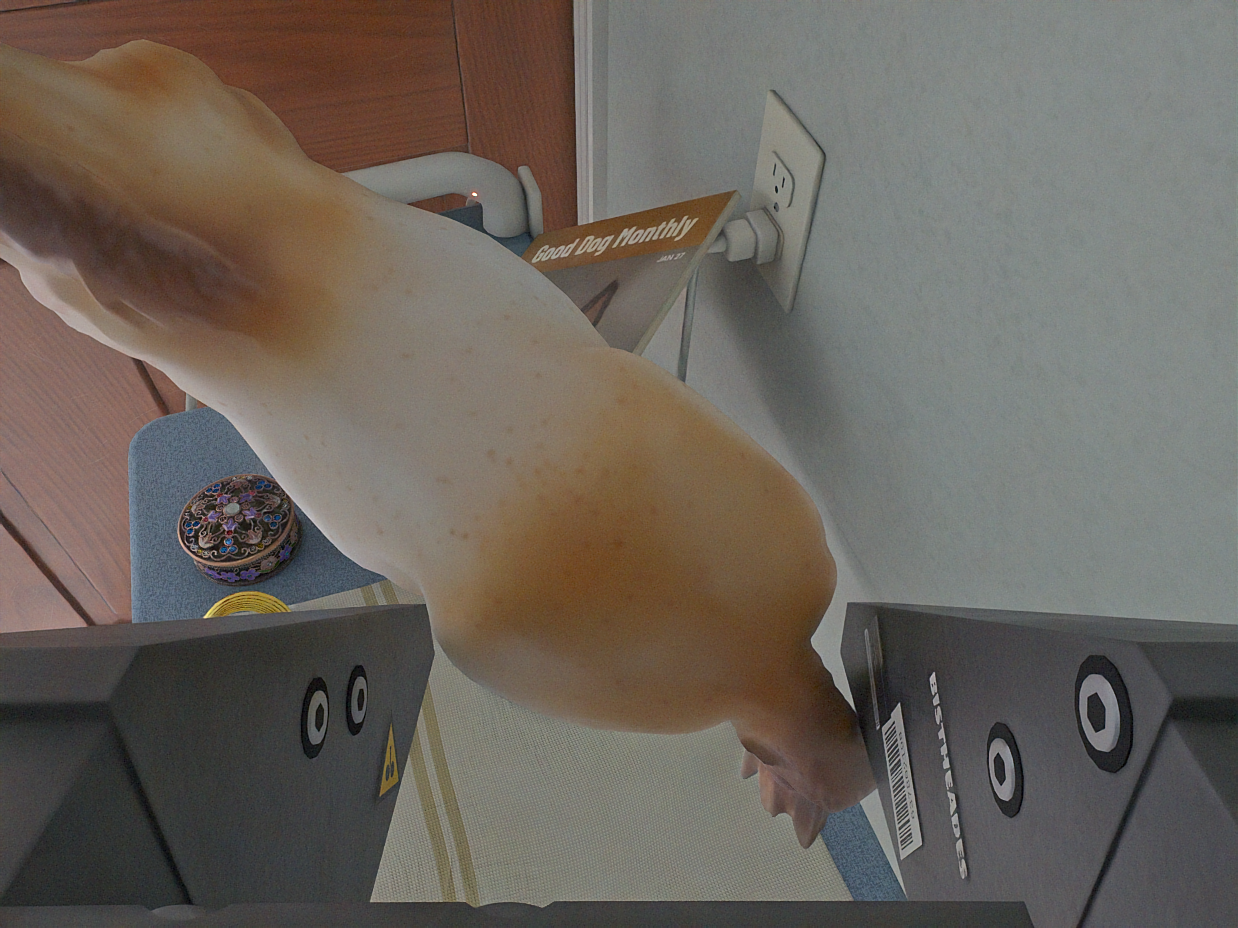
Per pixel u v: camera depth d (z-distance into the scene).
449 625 0.120
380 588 0.601
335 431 0.121
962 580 0.489
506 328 0.122
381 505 0.122
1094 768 0.071
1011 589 0.450
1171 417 0.333
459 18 0.846
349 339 0.118
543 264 0.690
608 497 0.116
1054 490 0.402
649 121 0.781
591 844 0.508
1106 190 0.336
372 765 0.122
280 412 0.123
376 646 0.124
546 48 0.898
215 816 0.077
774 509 0.128
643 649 0.121
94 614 1.262
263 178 0.119
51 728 0.062
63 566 1.176
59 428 1.013
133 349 0.119
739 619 0.125
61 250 0.106
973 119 0.395
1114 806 0.068
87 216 0.105
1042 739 0.080
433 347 0.120
